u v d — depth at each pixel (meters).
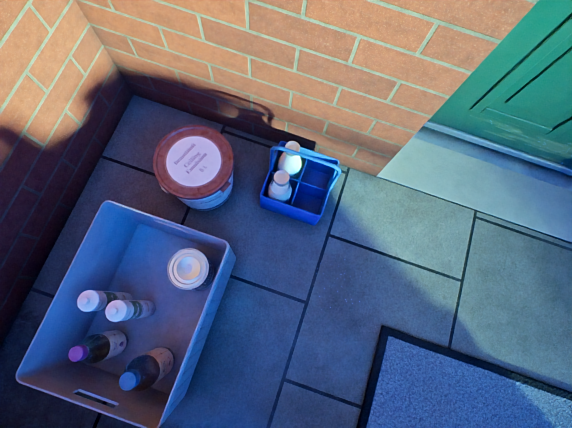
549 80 0.831
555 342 1.021
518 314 1.034
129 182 1.060
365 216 1.081
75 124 0.918
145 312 0.887
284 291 1.007
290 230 1.054
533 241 1.095
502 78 0.874
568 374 1.000
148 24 0.774
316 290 1.014
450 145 1.160
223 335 0.967
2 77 0.674
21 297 0.941
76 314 0.847
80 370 0.860
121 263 0.987
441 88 0.666
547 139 1.026
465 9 0.505
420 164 1.139
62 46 0.789
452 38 0.557
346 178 1.109
